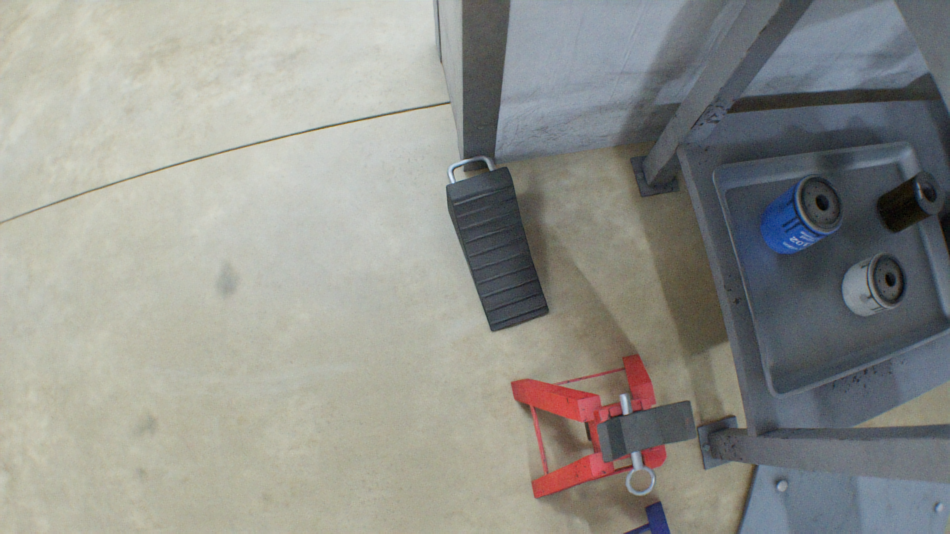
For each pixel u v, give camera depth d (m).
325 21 1.005
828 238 0.748
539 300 0.885
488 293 0.875
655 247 0.920
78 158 0.940
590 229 0.924
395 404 0.859
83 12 1.023
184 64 0.985
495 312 0.878
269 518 0.813
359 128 0.955
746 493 0.833
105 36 1.005
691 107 0.713
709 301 0.902
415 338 0.881
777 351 0.711
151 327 0.874
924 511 0.806
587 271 0.909
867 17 0.622
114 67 0.986
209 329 0.876
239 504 0.816
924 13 0.321
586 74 0.711
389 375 0.868
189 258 0.901
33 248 0.899
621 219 0.929
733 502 0.830
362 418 0.853
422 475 0.836
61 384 0.845
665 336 0.889
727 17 0.614
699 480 0.839
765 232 0.725
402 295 0.895
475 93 0.705
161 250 0.903
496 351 0.879
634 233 0.924
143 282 0.890
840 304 0.727
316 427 0.848
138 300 0.883
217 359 0.866
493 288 0.878
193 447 0.833
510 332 0.886
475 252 0.863
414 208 0.926
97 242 0.904
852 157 0.761
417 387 0.865
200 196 0.925
